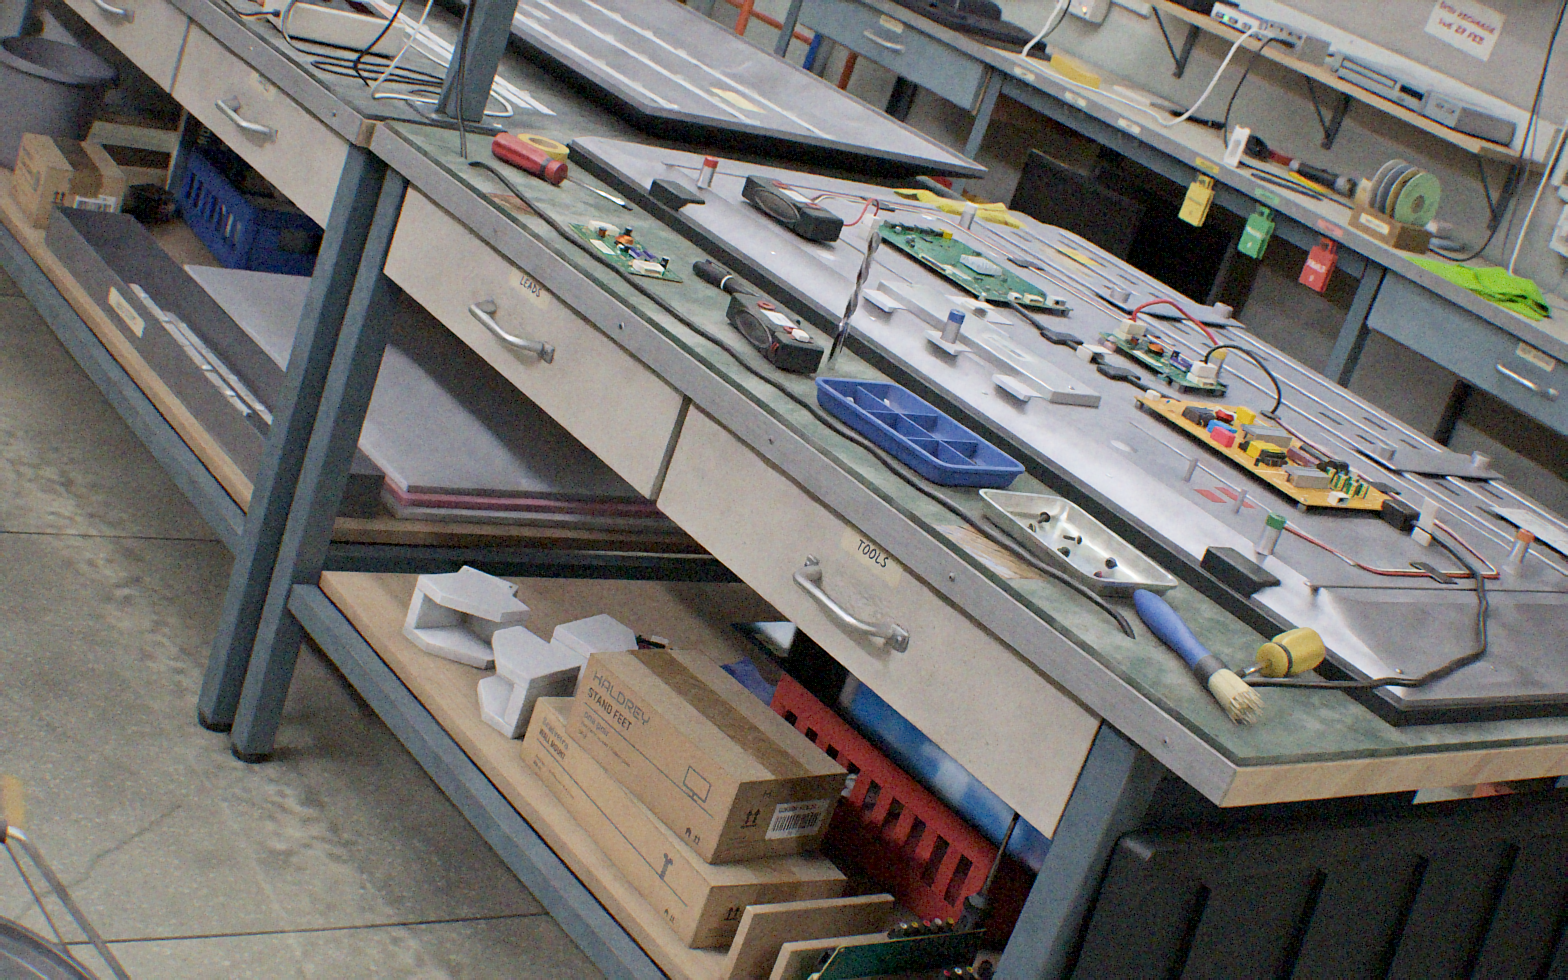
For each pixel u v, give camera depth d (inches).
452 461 115.19
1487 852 78.94
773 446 74.06
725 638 109.45
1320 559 72.59
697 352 77.79
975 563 67.23
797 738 86.21
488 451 118.25
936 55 190.89
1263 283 185.47
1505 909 81.36
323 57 102.54
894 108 219.49
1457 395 168.72
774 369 78.88
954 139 214.01
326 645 98.00
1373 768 63.47
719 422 78.01
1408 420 173.96
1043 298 93.79
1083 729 64.75
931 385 81.16
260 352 118.24
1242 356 97.80
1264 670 65.76
